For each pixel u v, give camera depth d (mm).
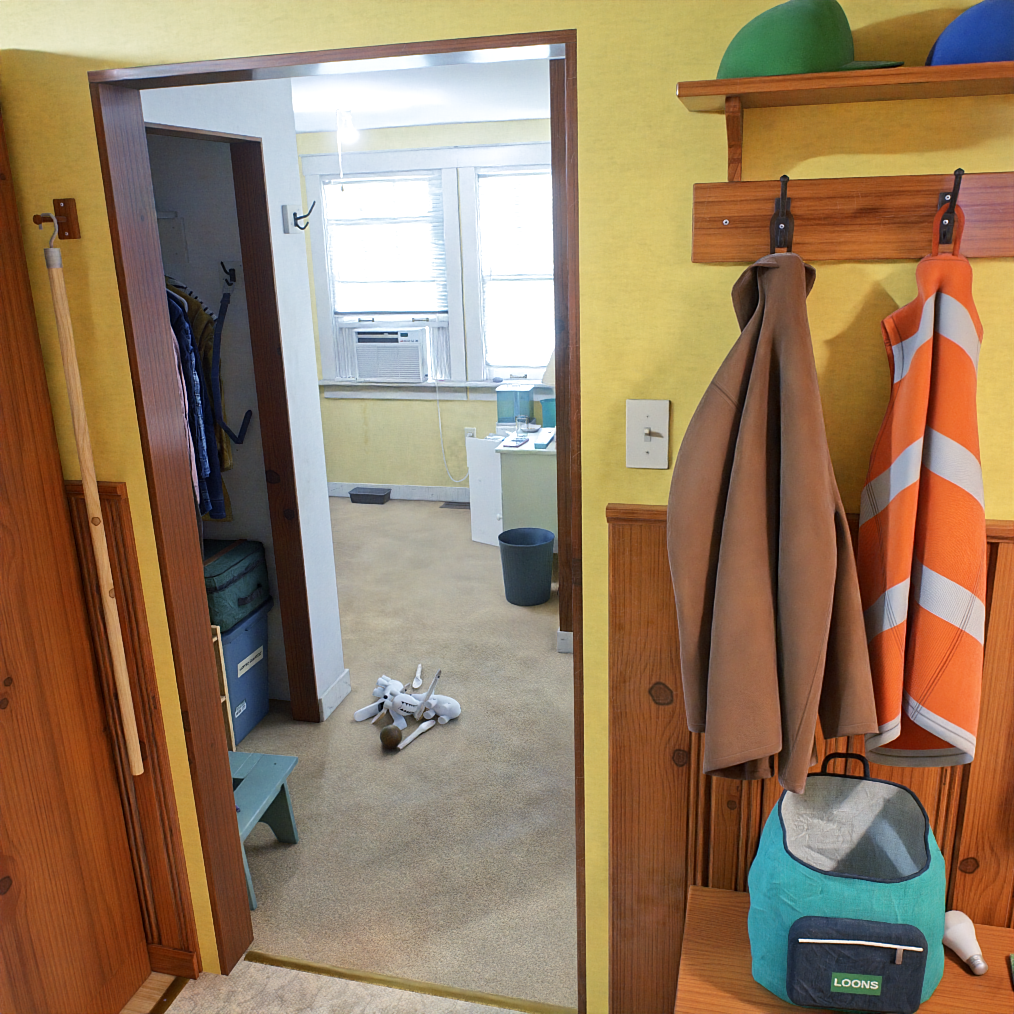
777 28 1176
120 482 1845
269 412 2970
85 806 1944
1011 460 1427
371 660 3727
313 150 5386
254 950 2249
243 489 3223
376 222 5430
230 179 2913
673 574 1377
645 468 1575
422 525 5356
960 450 1299
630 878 1798
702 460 1380
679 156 1421
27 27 1625
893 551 1319
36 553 1781
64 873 1891
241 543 3190
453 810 2762
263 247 2815
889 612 1316
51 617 1826
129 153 1712
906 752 1415
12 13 1625
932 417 1320
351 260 5536
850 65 1193
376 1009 2069
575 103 1437
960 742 1286
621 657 1669
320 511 3209
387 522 5431
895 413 1365
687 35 1371
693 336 1493
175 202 2981
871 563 1379
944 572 1293
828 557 1306
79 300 1755
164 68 1584
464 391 5559
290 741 3161
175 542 1904
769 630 1328
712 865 1744
